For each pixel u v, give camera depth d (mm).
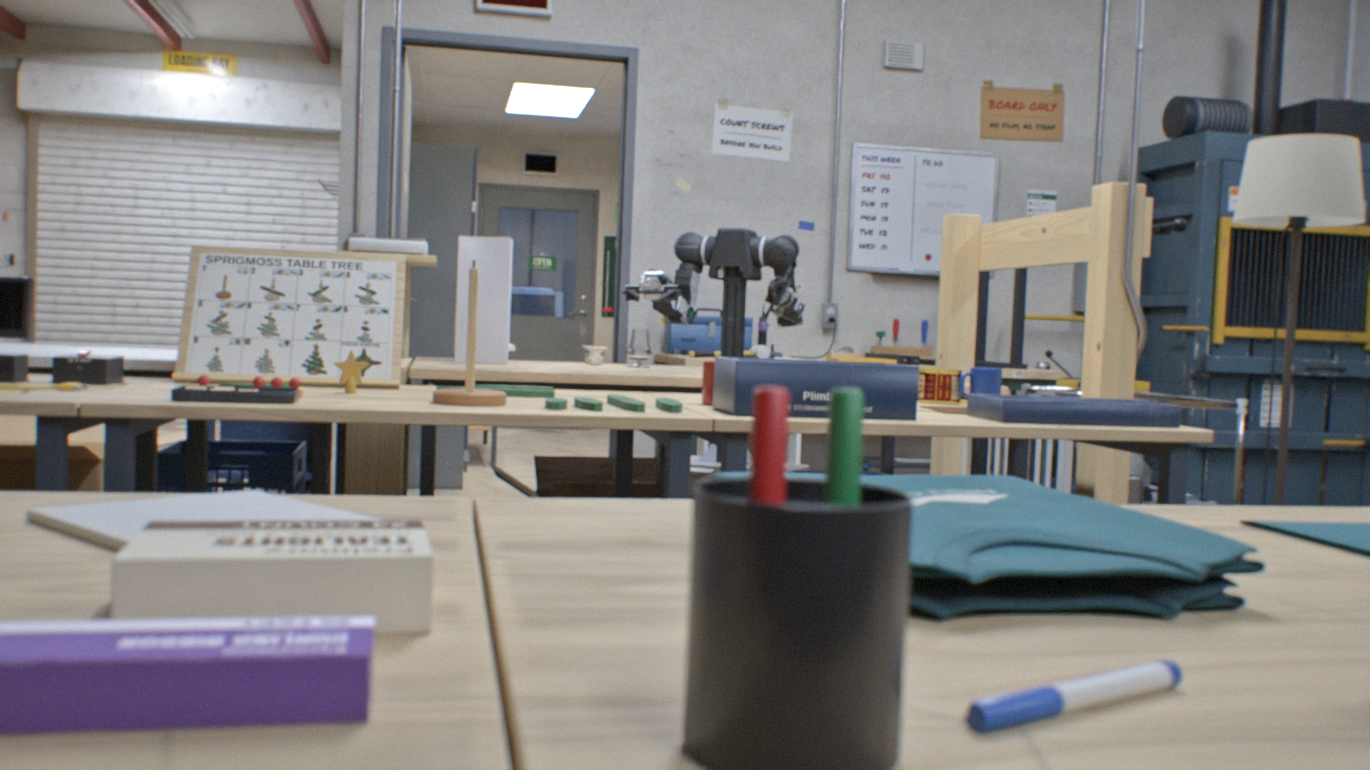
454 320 6432
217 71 10327
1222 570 733
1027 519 842
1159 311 5563
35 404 1939
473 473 7187
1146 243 2869
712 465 3862
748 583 427
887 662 435
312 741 454
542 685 535
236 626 507
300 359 2602
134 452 2029
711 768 439
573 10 5249
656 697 525
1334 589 826
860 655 427
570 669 562
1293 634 690
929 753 468
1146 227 2867
